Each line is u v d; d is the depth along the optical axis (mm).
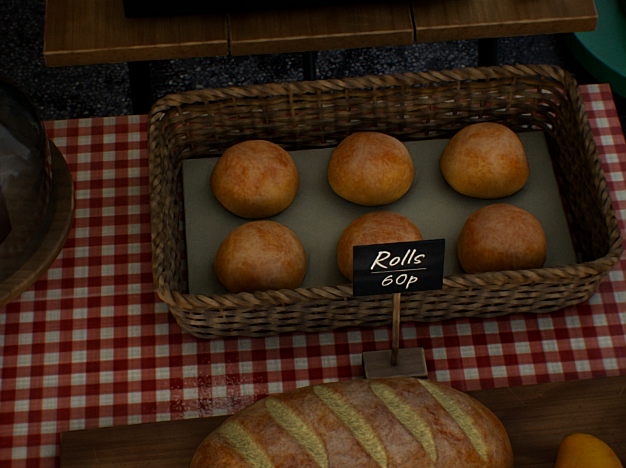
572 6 1789
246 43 1770
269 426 1311
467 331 1501
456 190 1588
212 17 1794
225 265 1505
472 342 1492
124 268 1562
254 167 1565
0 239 1481
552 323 1504
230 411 1450
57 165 1549
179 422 1422
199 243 1570
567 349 1484
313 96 1620
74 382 1475
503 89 1630
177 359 1489
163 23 1790
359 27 1777
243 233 1509
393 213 1530
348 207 1595
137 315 1524
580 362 1474
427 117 1646
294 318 1481
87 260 1569
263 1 1767
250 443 1313
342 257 1513
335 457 1294
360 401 1319
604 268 1451
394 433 1301
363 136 1588
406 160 1580
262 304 1441
